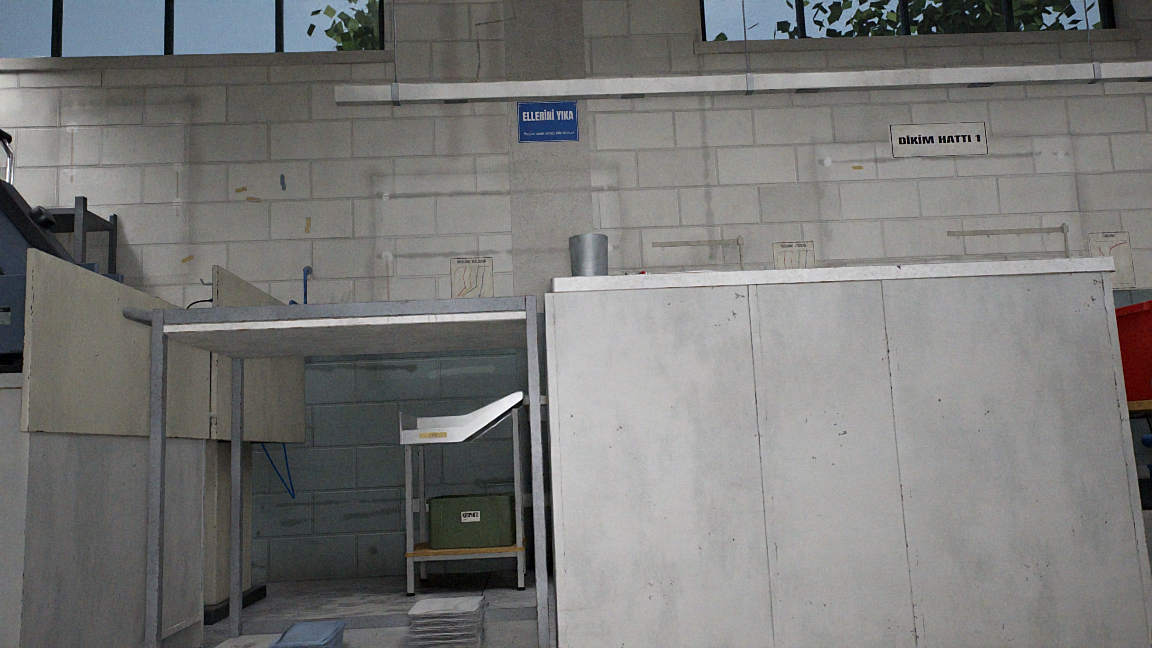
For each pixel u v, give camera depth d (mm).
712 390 1689
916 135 4503
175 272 4280
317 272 4304
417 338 1902
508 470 4204
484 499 3594
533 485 1658
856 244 4417
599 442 1668
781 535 1656
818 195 4447
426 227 4354
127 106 4385
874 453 1683
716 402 1686
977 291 1734
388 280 4310
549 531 4169
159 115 4385
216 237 4311
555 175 4411
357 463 4184
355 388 4236
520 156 4418
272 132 4393
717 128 4477
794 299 1719
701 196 4424
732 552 1648
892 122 4513
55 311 1938
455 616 1772
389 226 4349
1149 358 1818
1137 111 4567
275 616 3174
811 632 1633
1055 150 4522
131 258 4283
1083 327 1731
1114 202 4495
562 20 4525
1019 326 1727
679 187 4430
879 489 1674
